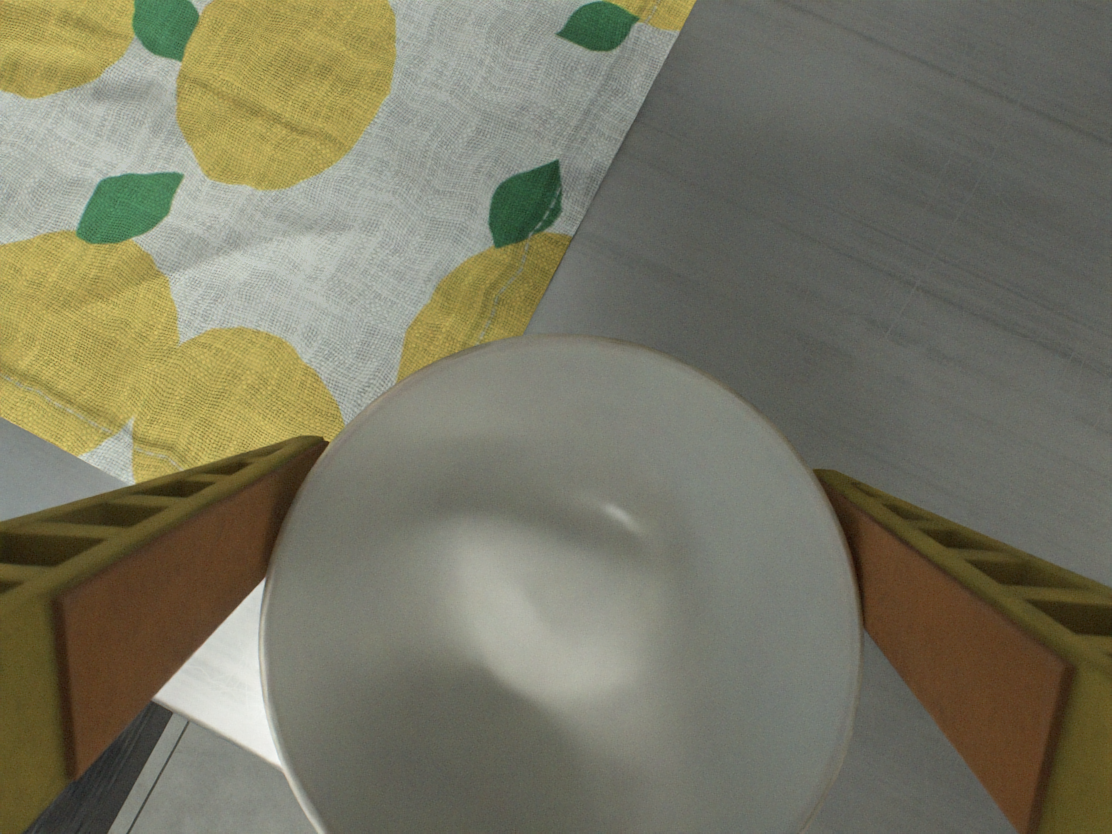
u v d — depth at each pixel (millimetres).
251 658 148
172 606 73
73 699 59
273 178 162
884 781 144
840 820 143
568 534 141
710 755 111
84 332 157
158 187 162
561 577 140
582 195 161
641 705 130
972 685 68
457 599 137
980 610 68
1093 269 158
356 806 96
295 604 99
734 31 167
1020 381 155
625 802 112
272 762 146
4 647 52
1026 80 165
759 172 162
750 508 112
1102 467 152
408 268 159
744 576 119
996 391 155
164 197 161
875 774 144
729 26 167
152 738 1002
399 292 158
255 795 993
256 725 146
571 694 135
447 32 167
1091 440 153
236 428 154
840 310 158
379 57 166
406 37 167
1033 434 153
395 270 159
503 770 119
